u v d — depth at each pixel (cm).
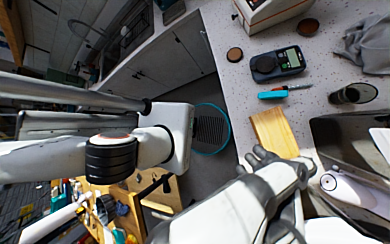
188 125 36.7
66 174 16.1
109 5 68.1
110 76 88.0
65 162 15.9
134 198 61.2
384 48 18.6
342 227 12.3
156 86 132.4
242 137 36.5
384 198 17.3
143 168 29.0
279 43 32.4
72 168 16.8
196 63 102.7
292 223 5.3
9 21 53.7
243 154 36.0
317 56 27.1
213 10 44.8
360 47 20.8
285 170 6.7
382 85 20.9
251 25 31.6
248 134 35.7
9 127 232.6
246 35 37.6
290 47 28.5
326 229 12.7
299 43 29.5
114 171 19.4
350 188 18.2
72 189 140.5
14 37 60.1
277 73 30.2
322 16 26.4
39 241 199.4
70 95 20.0
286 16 29.3
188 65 102.8
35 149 13.9
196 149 112.7
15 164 12.7
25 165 13.0
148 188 79.5
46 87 16.3
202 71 119.6
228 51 39.4
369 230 19.3
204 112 111.3
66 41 85.8
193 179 139.9
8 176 12.5
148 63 87.1
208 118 108.7
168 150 34.3
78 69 85.9
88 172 17.6
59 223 99.5
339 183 19.5
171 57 86.4
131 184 159.2
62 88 18.6
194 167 140.4
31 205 319.4
